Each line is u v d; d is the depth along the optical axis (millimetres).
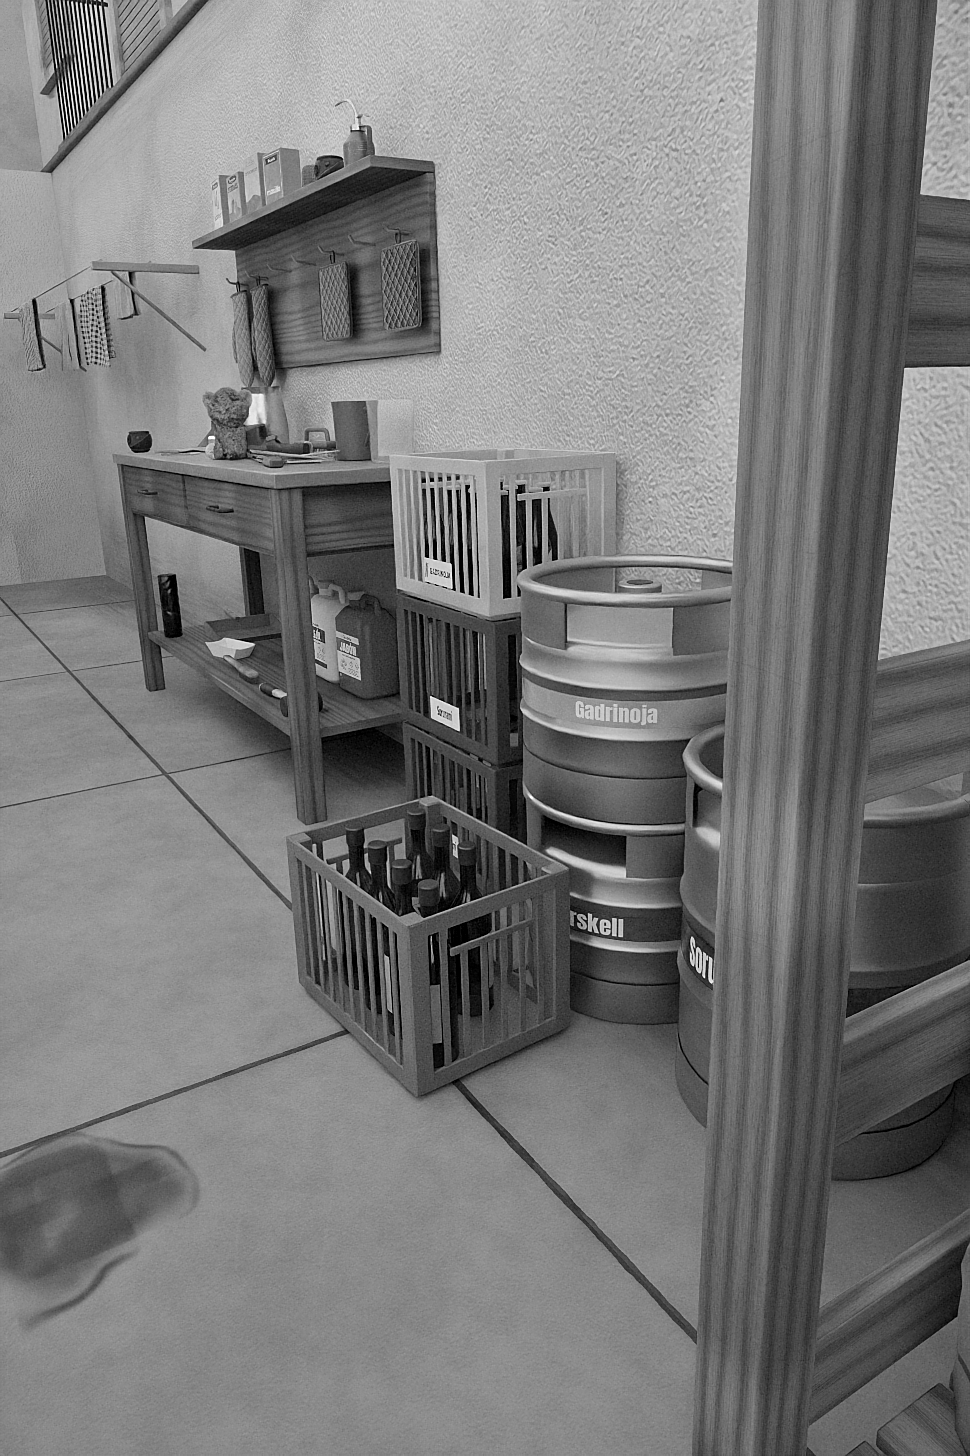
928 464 1461
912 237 594
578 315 2067
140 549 3666
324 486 2410
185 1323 1181
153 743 3223
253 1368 1123
